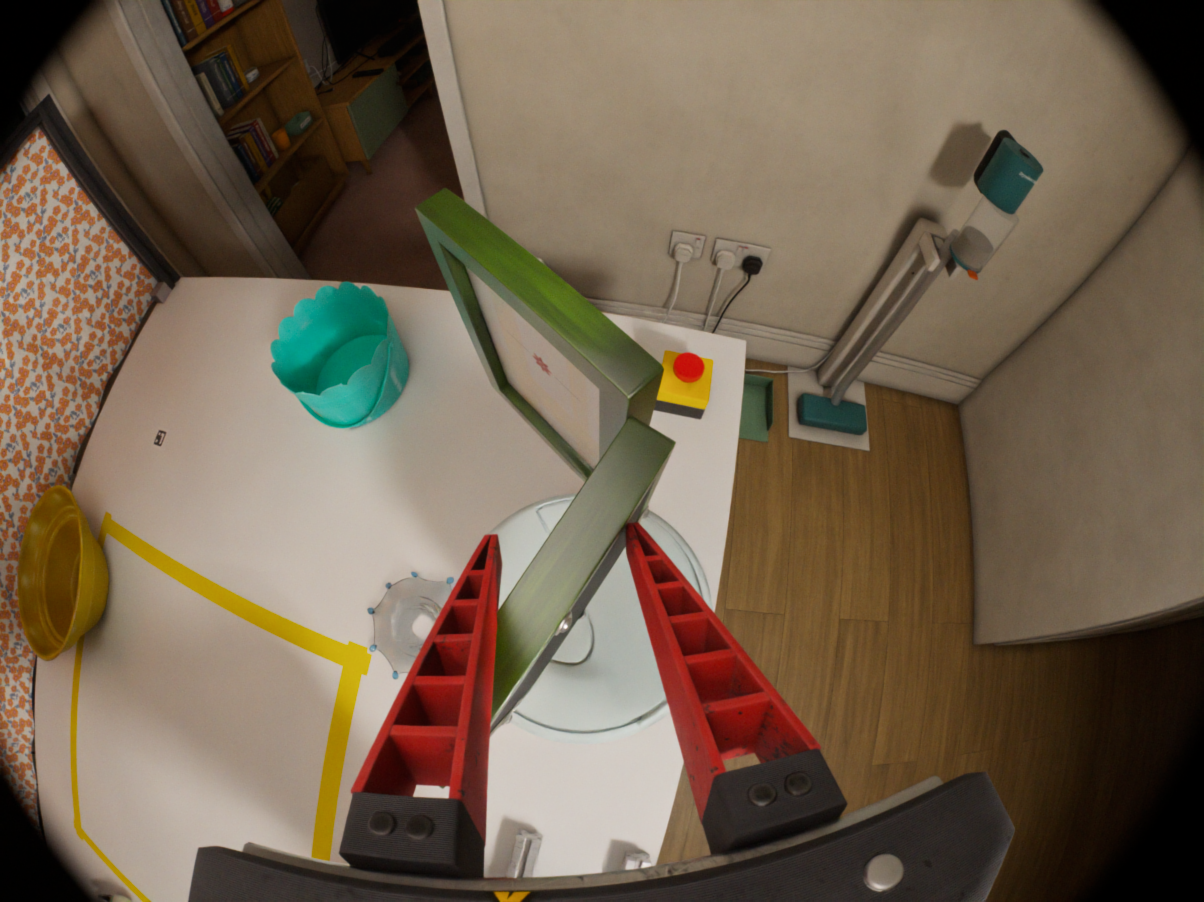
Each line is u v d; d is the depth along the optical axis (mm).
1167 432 536
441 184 1972
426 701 88
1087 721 997
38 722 404
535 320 162
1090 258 751
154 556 580
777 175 932
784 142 847
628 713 299
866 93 676
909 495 1395
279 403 685
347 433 663
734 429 662
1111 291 714
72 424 624
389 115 1936
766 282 1263
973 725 1082
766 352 1534
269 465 644
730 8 595
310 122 1572
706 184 1004
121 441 663
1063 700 1057
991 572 1189
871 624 1243
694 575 357
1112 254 686
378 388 621
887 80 630
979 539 1290
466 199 1136
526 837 441
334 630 555
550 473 639
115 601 543
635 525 149
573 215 1168
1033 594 966
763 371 1563
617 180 1041
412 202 1928
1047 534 959
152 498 619
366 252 1811
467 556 597
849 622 1249
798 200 981
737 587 1301
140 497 619
